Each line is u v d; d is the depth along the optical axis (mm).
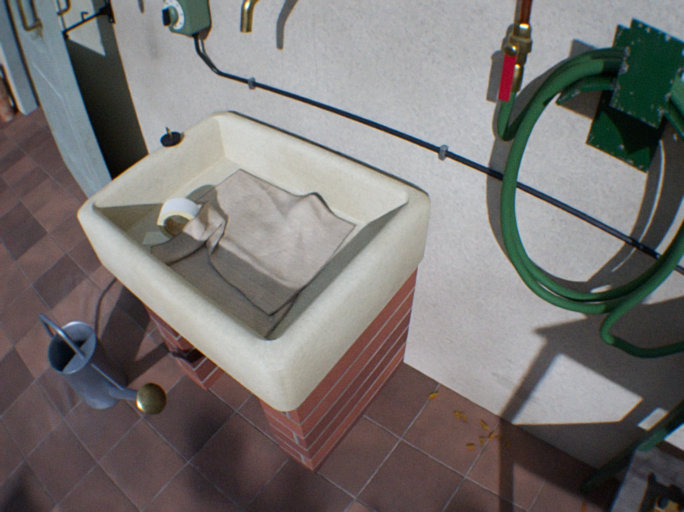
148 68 1180
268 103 974
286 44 829
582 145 601
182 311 680
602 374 849
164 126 1330
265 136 945
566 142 616
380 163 890
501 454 1121
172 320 768
